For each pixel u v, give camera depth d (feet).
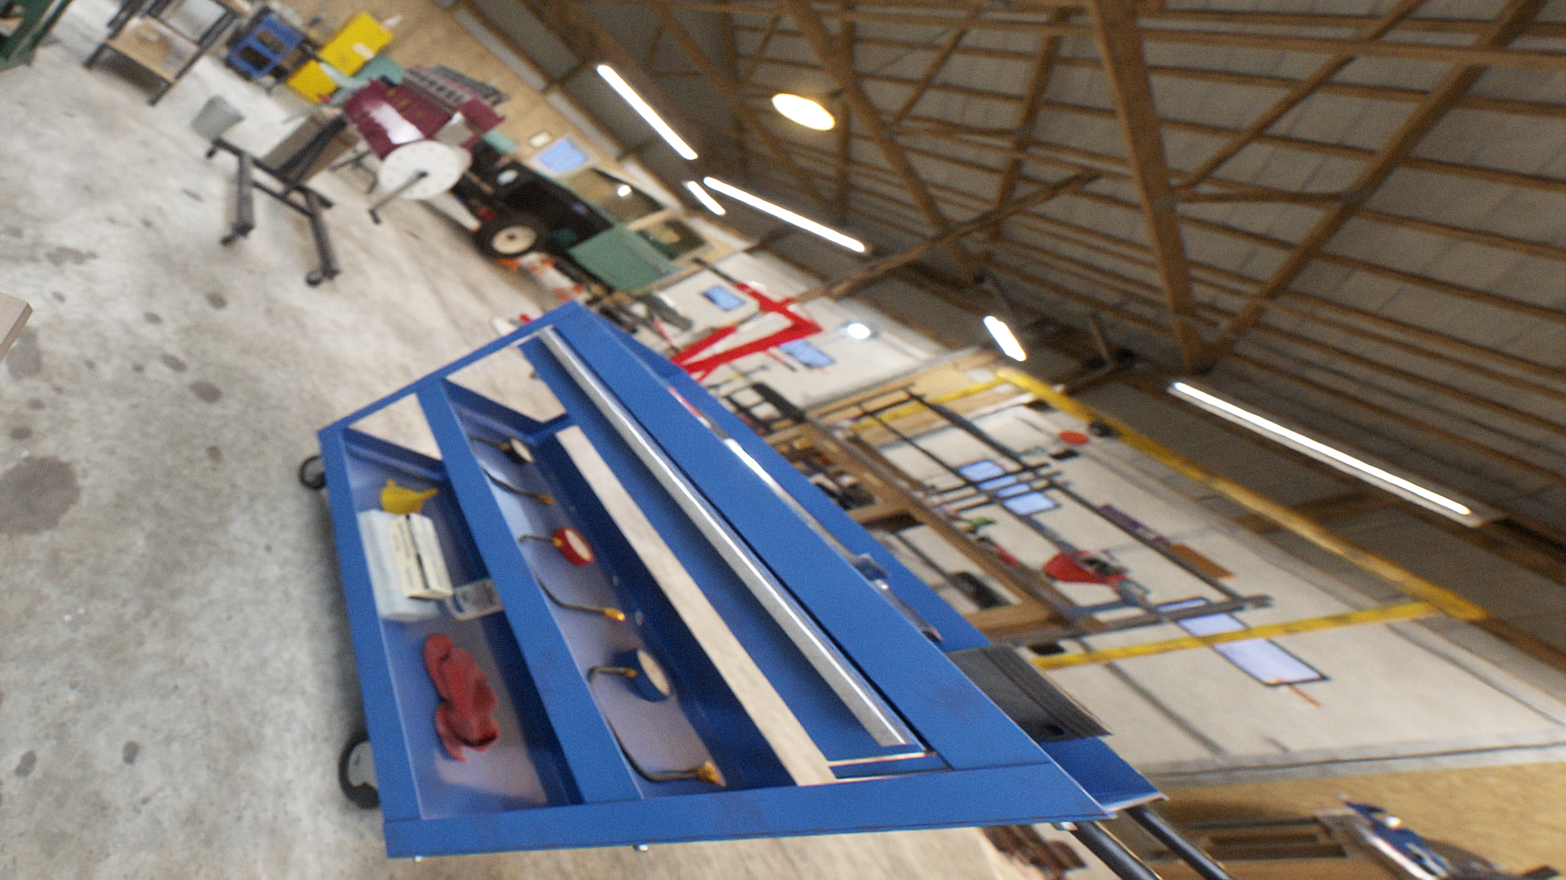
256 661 2.926
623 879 3.189
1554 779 11.077
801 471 22.260
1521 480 13.033
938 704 1.547
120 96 9.421
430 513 4.278
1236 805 12.926
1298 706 13.077
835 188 27.058
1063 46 15.546
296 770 2.618
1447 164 11.146
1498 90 10.215
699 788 2.308
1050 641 12.340
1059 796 1.340
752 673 6.247
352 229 11.642
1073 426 18.512
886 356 22.731
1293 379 15.581
